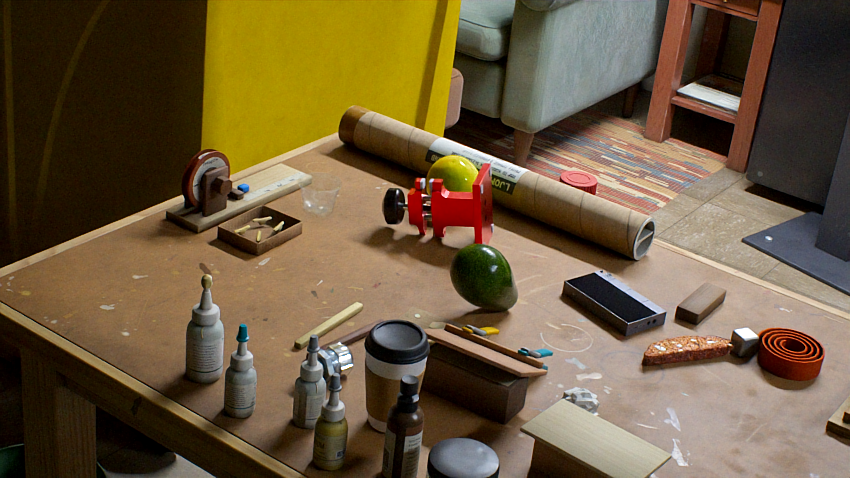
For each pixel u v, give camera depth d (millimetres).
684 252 1823
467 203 1749
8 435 2565
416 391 1279
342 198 1872
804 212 3818
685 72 4490
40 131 2483
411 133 1953
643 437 1427
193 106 2241
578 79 3831
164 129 2303
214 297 1600
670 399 1497
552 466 1342
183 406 1401
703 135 4268
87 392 1581
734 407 1495
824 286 3427
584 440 1325
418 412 1289
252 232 1753
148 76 2284
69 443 1652
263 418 1393
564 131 4175
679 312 1657
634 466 1295
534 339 1584
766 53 3859
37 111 2469
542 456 1347
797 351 1594
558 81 3733
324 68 2501
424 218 1781
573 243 1816
